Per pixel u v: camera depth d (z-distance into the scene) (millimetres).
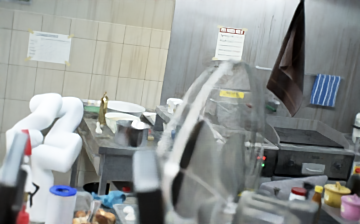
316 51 5421
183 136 1446
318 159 4863
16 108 4859
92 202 2723
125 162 3926
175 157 1439
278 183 4319
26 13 4720
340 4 5381
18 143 1528
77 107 2954
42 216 2797
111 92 5031
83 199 3130
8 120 4863
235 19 5160
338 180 4983
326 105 5486
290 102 3513
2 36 4712
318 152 4827
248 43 5237
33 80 4846
